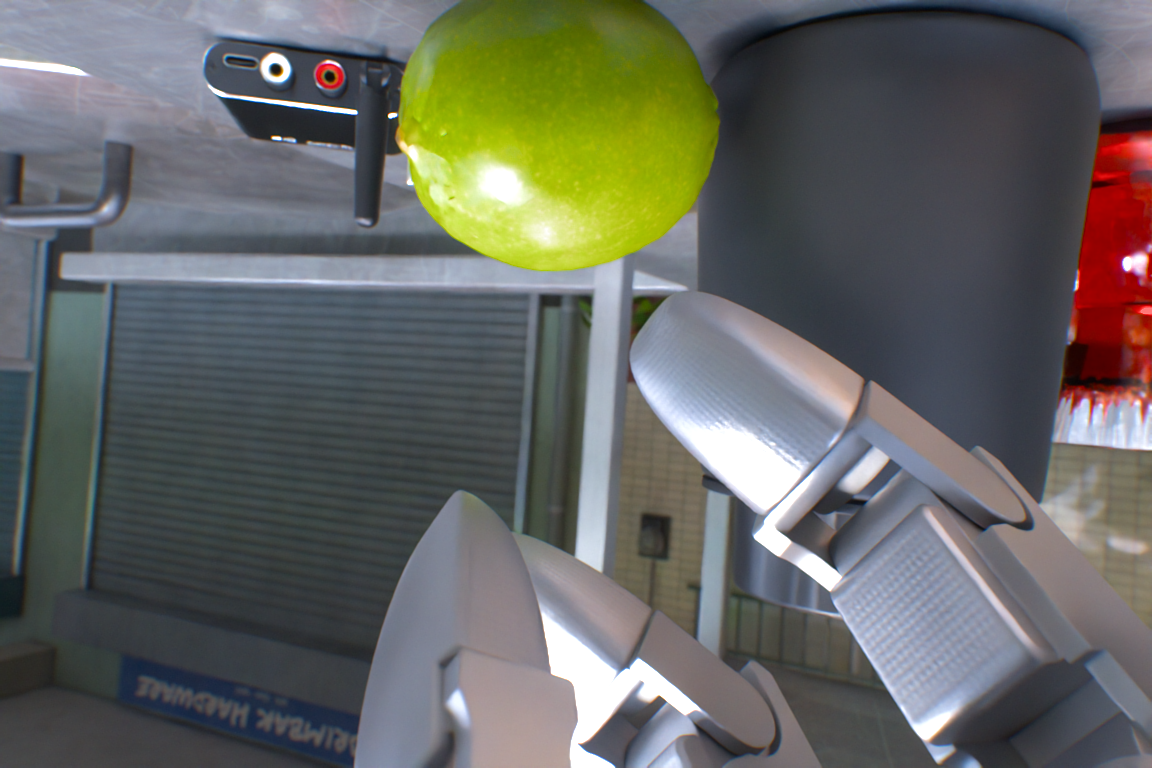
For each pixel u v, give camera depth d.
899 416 0.137
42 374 7.359
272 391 6.290
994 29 0.207
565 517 5.276
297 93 0.267
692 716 0.157
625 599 0.167
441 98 0.189
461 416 5.598
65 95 0.453
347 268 0.978
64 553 7.151
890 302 0.208
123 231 1.189
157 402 6.761
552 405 5.348
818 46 0.214
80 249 7.236
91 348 7.133
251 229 1.093
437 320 5.724
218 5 0.243
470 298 5.608
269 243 1.079
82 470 7.111
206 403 6.547
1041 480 0.226
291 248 1.064
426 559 0.118
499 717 0.094
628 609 0.166
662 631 0.165
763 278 0.222
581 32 0.186
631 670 0.158
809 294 0.214
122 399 6.922
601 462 0.591
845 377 0.140
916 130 0.205
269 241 1.080
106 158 0.509
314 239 1.050
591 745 0.168
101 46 0.283
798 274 0.216
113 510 6.906
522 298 5.452
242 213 0.722
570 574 0.165
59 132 0.502
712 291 0.240
